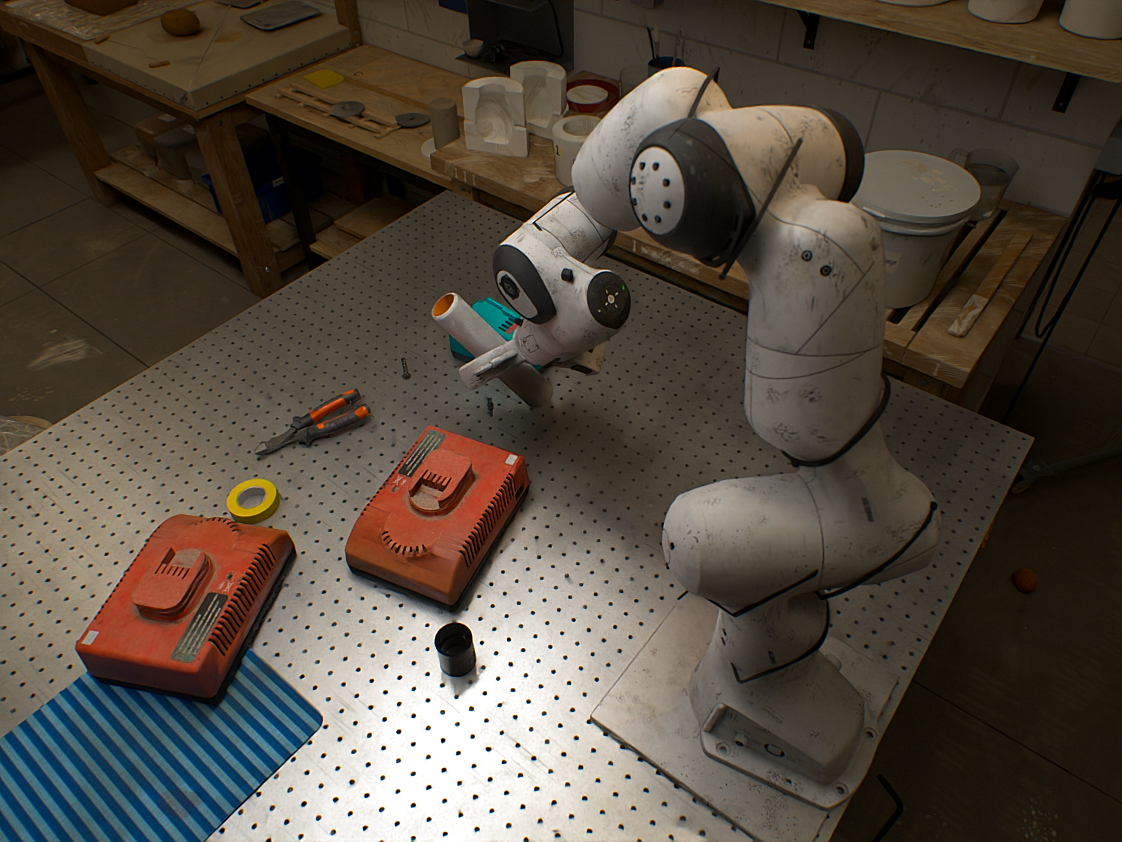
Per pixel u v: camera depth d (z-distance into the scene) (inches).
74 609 43.88
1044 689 73.01
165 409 54.51
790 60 73.19
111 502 48.95
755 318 26.16
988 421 52.64
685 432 52.34
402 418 53.59
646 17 79.70
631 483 49.42
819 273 24.20
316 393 55.39
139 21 107.89
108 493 49.44
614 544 46.27
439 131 83.26
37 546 46.74
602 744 38.26
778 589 28.59
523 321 43.64
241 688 40.35
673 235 25.51
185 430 53.10
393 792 36.86
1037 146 64.67
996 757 68.84
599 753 37.96
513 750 38.12
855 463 26.61
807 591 29.30
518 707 39.59
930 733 70.36
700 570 28.04
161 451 51.82
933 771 68.10
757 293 25.89
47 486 49.90
